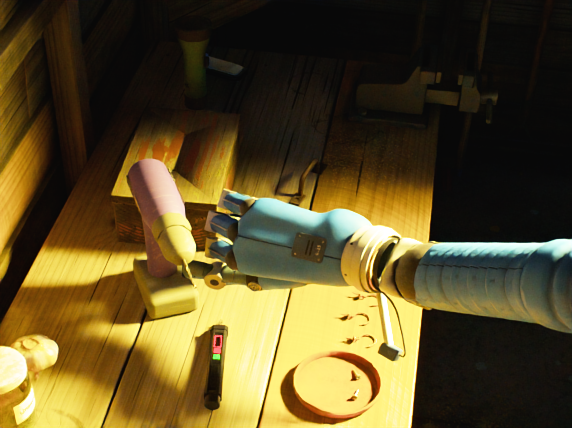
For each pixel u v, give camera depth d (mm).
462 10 2971
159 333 1432
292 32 3105
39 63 1594
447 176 2999
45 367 1322
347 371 1383
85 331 1432
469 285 1057
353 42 3098
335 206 1660
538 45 2873
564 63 3038
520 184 3092
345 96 1912
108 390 1351
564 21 2946
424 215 1649
